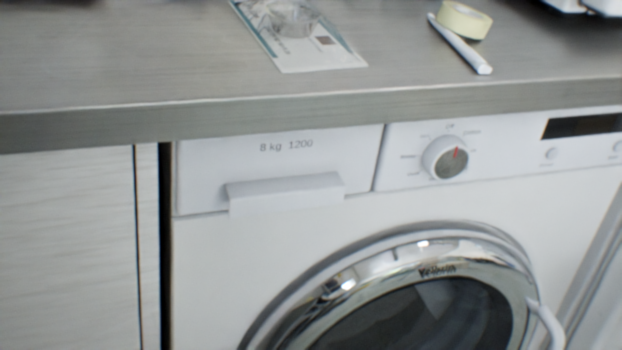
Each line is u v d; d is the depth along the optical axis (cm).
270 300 68.1
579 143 70.7
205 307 65.0
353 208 64.6
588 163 73.3
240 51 51.5
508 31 64.1
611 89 57.8
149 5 58.2
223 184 56.2
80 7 55.6
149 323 59.7
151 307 58.6
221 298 65.1
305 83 47.7
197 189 55.5
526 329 81.5
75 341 57.7
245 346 72.3
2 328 53.8
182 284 62.0
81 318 56.3
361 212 65.3
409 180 64.5
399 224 68.5
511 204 73.4
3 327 53.8
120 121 42.1
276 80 47.5
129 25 53.4
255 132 46.5
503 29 64.5
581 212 79.3
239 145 54.4
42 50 47.1
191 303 64.0
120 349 60.3
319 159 58.6
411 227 70.8
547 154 69.3
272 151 56.0
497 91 52.9
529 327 81.5
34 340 55.8
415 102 50.4
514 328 81.6
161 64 47.5
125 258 54.2
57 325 55.8
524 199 73.7
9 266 50.4
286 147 56.3
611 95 58.3
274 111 46.0
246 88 45.7
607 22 70.9
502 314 81.0
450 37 58.5
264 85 46.5
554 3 67.1
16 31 49.5
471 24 58.6
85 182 48.5
